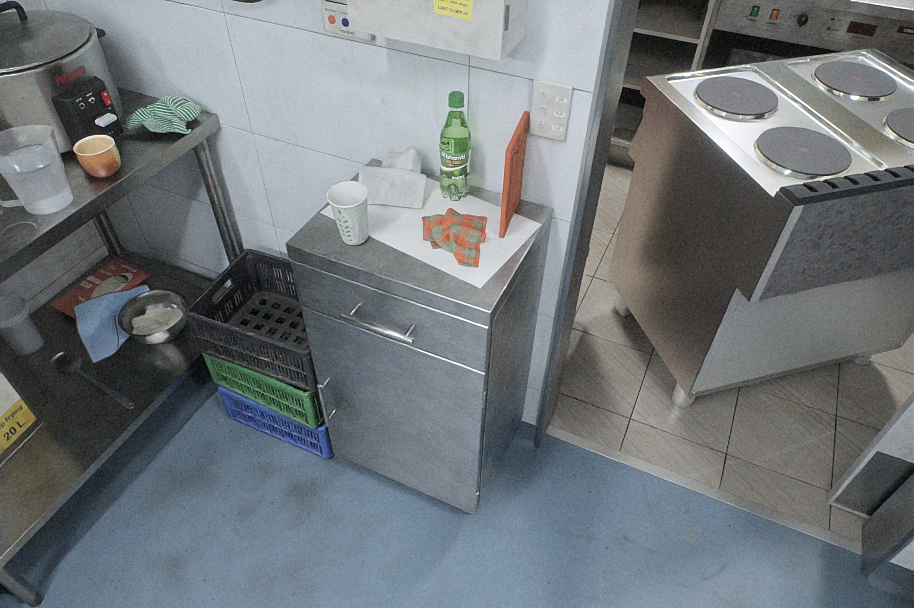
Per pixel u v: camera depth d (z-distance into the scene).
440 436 1.535
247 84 1.555
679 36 2.625
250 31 1.447
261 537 1.806
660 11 2.801
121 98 1.718
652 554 1.783
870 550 1.740
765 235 1.536
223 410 2.107
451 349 1.296
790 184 1.551
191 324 1.733
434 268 1.256
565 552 1.785
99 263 2.230
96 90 1.453
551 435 2.050
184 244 2.145
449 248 1.287
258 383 1.831
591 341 2.334
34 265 2.050
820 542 1.812
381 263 1.264
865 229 1.561
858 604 1.694
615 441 2.038
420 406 1.486
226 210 1.858
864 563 1.749
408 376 1.427
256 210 1.859
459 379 1.351
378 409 1.579
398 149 1.484
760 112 1.762
